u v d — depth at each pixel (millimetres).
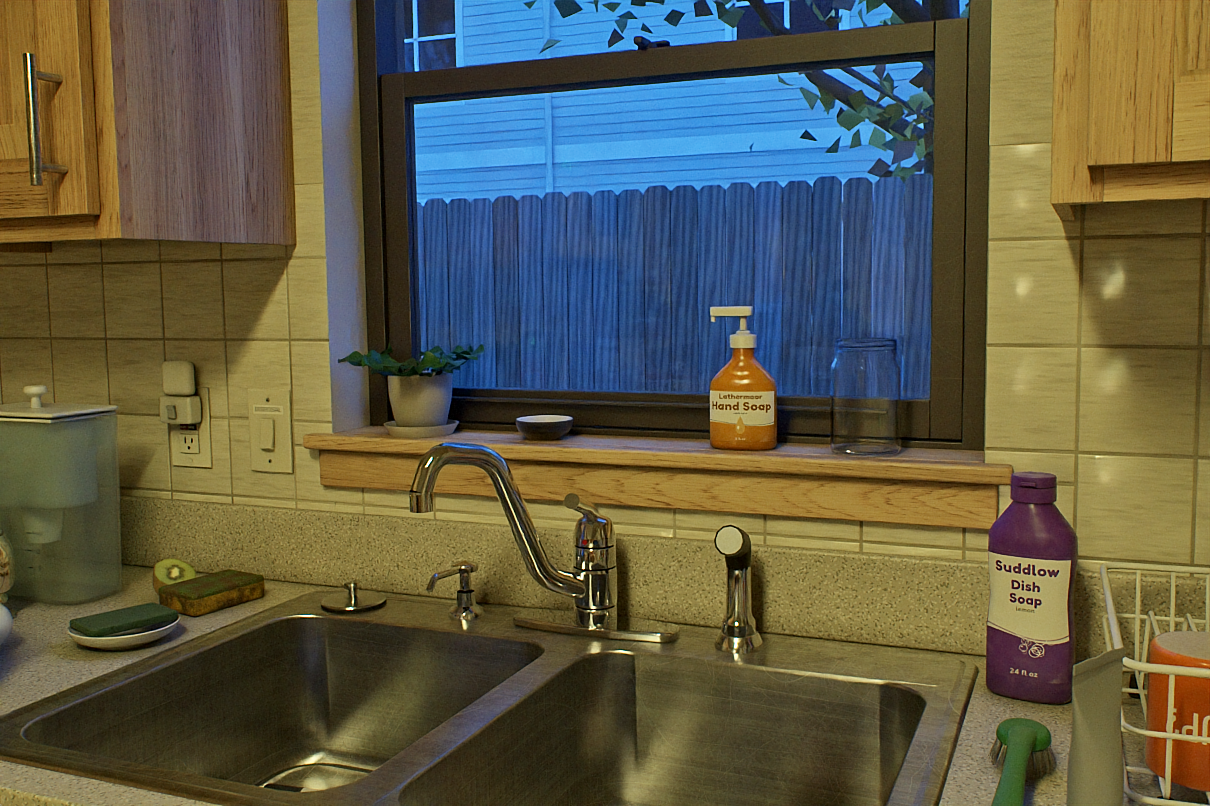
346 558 1533
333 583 1545
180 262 1624
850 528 1289
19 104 1280
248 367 1593
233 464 1619
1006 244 1198
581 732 1240
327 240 1528
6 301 1760
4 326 1767
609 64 1447
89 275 1691
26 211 1287
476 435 1501
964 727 1034
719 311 1339
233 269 1588
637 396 1473
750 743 1208
